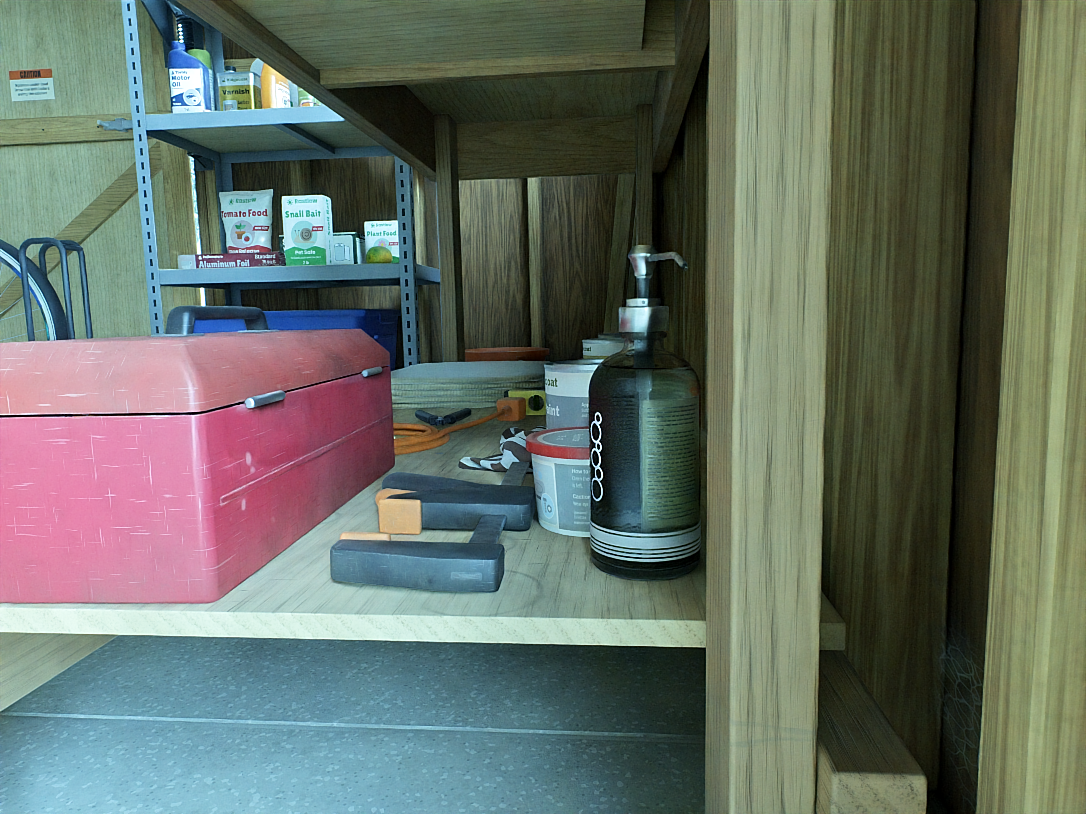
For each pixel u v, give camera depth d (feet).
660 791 1.857
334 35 3.155
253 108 7.100
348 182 8.334
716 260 1.127
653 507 1.491
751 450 0.984
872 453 1.554
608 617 1.348
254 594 1.500
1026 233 0.821
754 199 0.942
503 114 5.861
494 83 5.076
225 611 1.416
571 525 1.837
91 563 1.447
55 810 1.835
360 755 2.038
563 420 2.253
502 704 2.290
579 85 5.161
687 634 1.331
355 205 8.360
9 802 1.869
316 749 2.071
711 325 1.195
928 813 1.575
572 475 1.807
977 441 1.459
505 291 8.323
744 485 0.991
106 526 1.435
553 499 1.853
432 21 3.029
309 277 6.650
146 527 1.431
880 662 1.610
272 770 1.979
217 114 6.539
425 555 1.479
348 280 8.097
